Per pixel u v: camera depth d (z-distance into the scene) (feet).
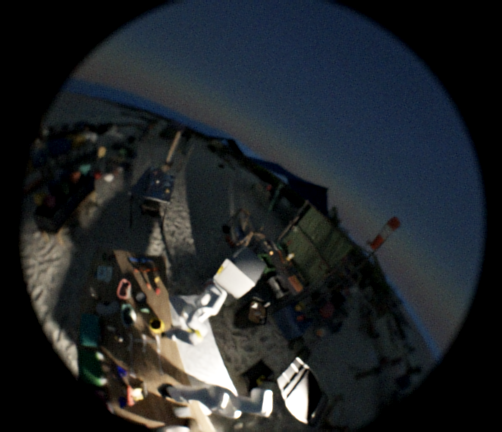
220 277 5.072
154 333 1.608
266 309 4.949
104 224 3.937
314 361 4.224
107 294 1.419
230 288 4.999
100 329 0.775
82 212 3.009
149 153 13.919
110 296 1.451
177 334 1.334
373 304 12.440
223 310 5.244
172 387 0.621
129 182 7.393
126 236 4.667
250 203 21.348
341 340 6.335
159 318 1.971
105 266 1.787
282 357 4.113
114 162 5.658
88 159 4.769
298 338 5.237
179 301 3.056
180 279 5.255
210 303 2.012
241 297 6.495
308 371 2.167
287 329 5.363
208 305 1.954
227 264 4.784
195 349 2.112
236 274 4.653
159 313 2.069
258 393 0.856
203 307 1.819
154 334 1.589
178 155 20.882
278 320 5.978
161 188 5.945
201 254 7.406
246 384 2.300
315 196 25.296
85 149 4.404
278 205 34.608
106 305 1.236
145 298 2.076
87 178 2.910
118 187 6.185
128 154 7.471
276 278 7.850
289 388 1.579
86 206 3.368
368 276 23.559
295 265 8.386
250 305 4.681
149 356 1.116
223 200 15.941
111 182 5.876
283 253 8.357
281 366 3.621
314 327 6.795
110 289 1.556
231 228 11.880
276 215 24.886
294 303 6.464
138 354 0.996
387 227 3.784
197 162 24.030
